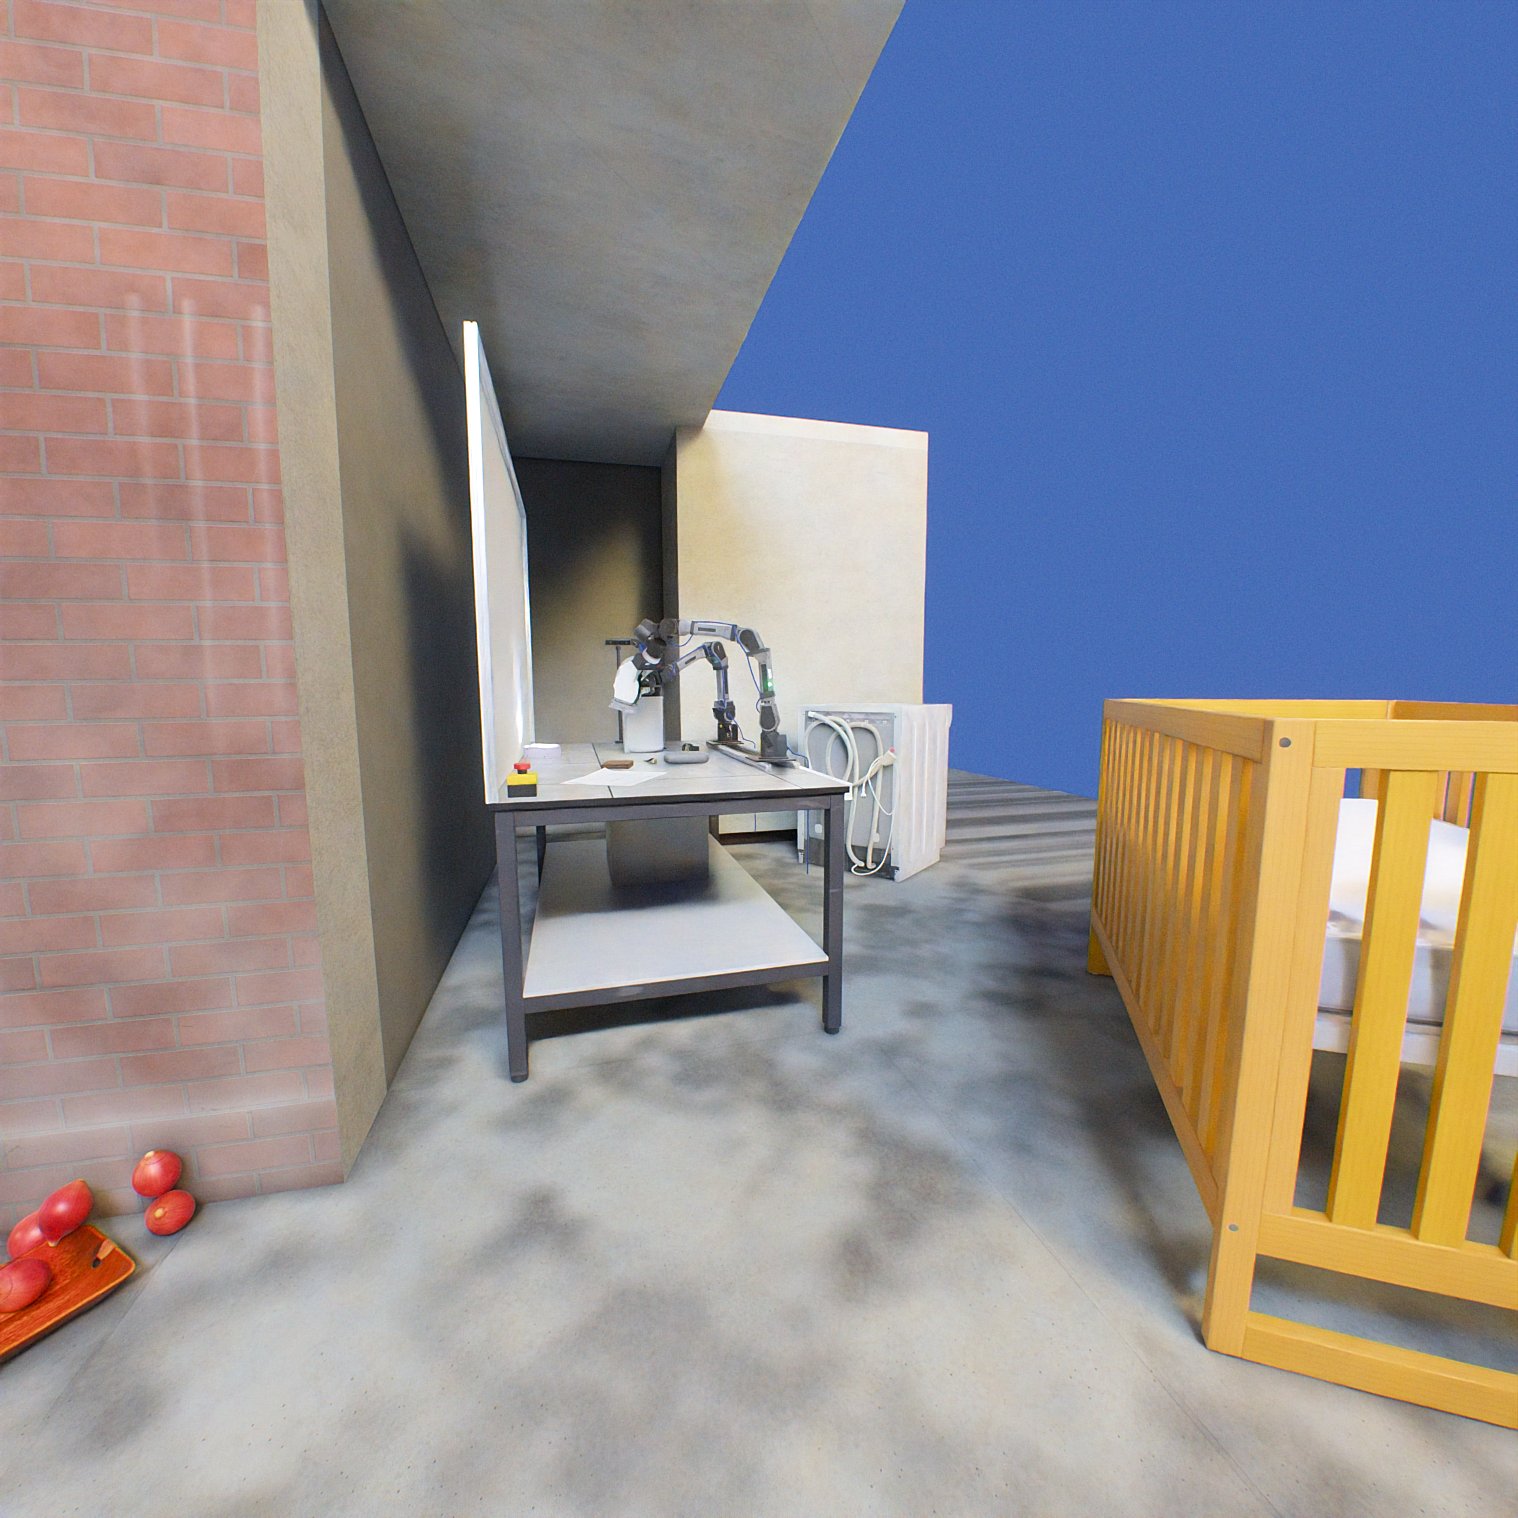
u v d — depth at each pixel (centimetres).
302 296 119.1
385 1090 152.8
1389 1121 80.8
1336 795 79.0
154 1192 110.8
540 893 232.7
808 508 377.5
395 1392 86.7
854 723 324.5
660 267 218.6
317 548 124.4
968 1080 158.3
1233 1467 76.7
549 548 409.6
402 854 176.0
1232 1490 74.3
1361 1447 78.0
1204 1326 92.5
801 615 383.7
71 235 98.2
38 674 103.7
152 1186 110.3
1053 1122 142.3
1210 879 102.5
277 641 112.1
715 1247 110.8
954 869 342.5
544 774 197.9
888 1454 79.4
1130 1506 73.3
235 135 102.0
